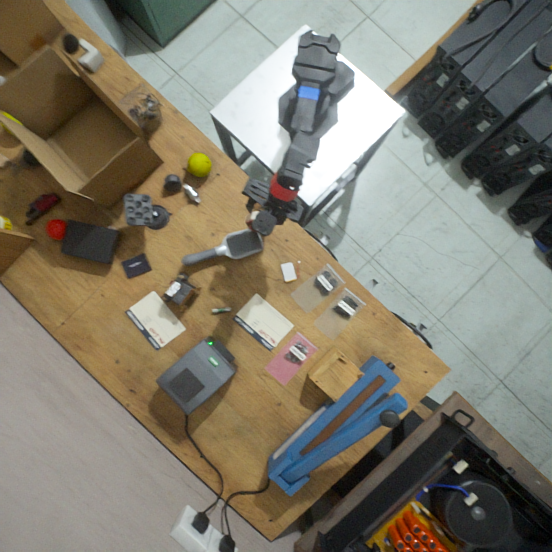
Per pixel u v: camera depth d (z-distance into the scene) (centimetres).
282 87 125.6
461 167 199.2
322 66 82.3
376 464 167.4
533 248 199.6
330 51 81.5
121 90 112.9
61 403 91.5
